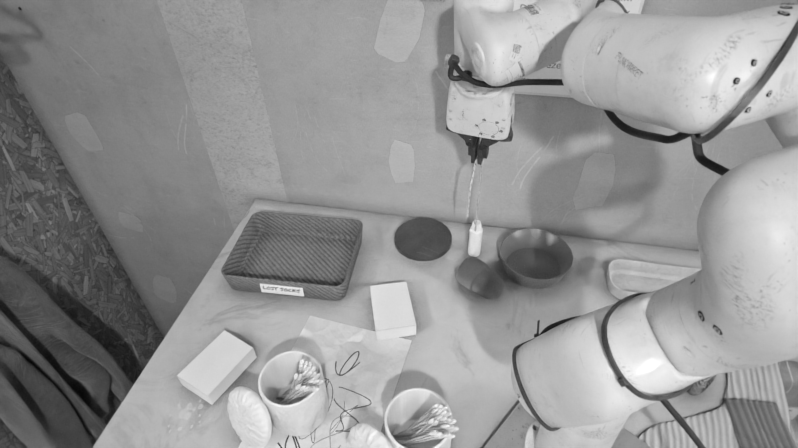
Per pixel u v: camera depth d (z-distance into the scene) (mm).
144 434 830
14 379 1139
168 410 860
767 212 303
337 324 983
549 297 1018
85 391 1450
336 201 1236
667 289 455
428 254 1059
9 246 1227
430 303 1016
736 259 319
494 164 1070
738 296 329
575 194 1077
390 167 1132
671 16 395
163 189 1338
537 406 541
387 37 934
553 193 1088
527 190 1097
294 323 988
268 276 1076
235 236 1179
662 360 438
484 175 1094
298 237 1163
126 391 1497
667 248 1111
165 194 1349
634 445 780
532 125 991
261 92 1072
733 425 807
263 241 1156
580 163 1025
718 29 351
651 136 473
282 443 811
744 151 937
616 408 437
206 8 970
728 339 369
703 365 419
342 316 998
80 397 1466
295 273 1080
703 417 820
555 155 1025
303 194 1244
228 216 1355
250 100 1090
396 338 955
